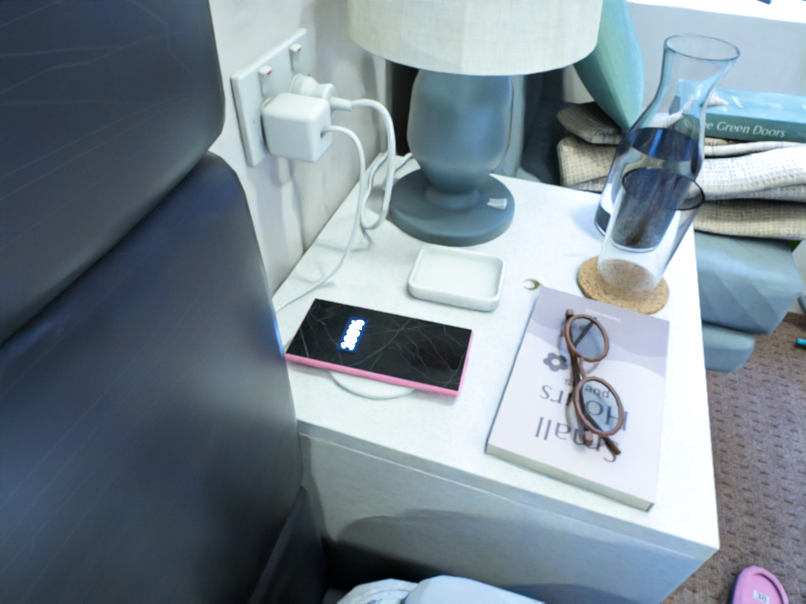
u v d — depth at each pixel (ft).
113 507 0.656
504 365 1.561
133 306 0.619
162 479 0.741
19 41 0.414
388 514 1.634
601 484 1.260
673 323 1.700
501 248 1.945
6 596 0.532
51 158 0.469
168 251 0.665
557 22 1.349
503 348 1.607
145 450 0.691
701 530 1.233
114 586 0.691
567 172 2.686
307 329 1.558
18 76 0.421
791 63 3.260
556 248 1.953
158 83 0.573
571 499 1.278
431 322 1.592
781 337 4.160
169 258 0.667
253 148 1.426
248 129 1.386
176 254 0.678
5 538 0.517
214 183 0.751
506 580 1.685
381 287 1.781
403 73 2.568
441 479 1.390
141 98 0.554
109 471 0.635
